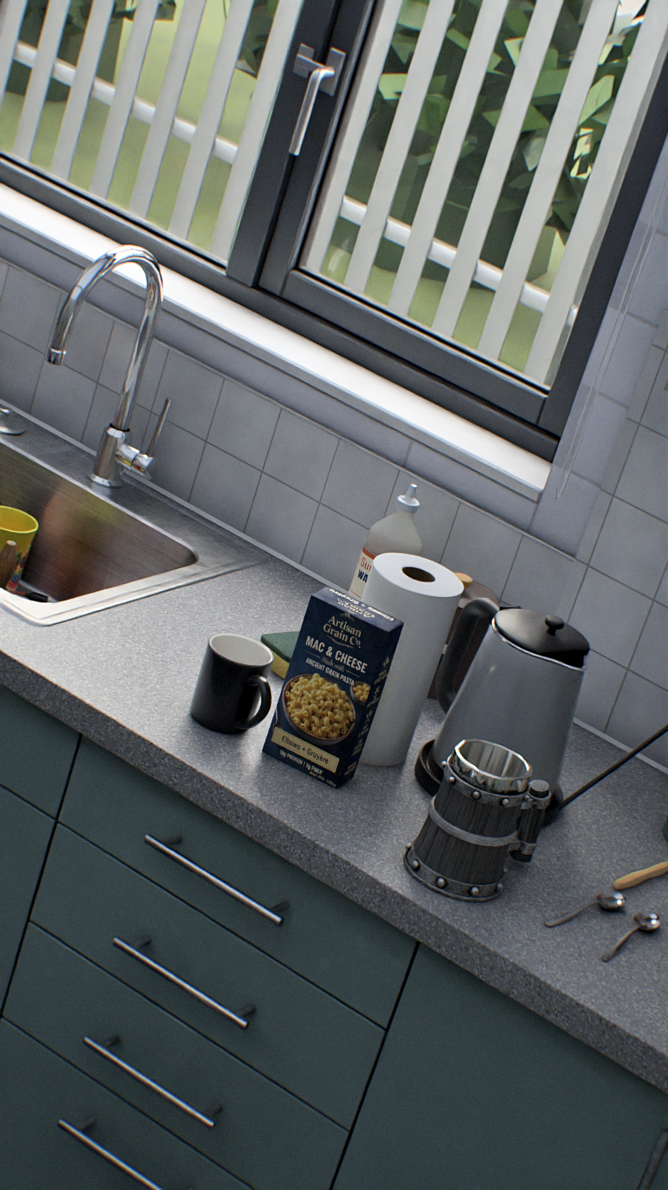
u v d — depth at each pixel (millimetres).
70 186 3971
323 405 3637
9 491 3799
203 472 3753
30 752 3259
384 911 2966
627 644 3438
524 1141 2970
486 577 3534
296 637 3404
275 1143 3164
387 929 3018
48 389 3876
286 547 3699
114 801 3201
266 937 3114
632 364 3372
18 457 3783
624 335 3371
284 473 3678
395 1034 3039
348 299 3730
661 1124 2870
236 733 3177
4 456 3796
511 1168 2987
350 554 3644
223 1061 3184
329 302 3744
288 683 3120
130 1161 3294
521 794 2952
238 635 3200
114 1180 3314
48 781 3251
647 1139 2883
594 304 3521
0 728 3278
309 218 3755
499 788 2933
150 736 3113
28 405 3901
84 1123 3298
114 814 3204
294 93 3698
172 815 3156
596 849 3187
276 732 3144
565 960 2922
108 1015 3269
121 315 3793
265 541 3717
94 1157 3325
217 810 3067
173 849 3116
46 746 3243
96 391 3829
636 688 3443
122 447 3729
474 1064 2988
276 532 3704
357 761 3152
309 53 3669
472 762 3010
